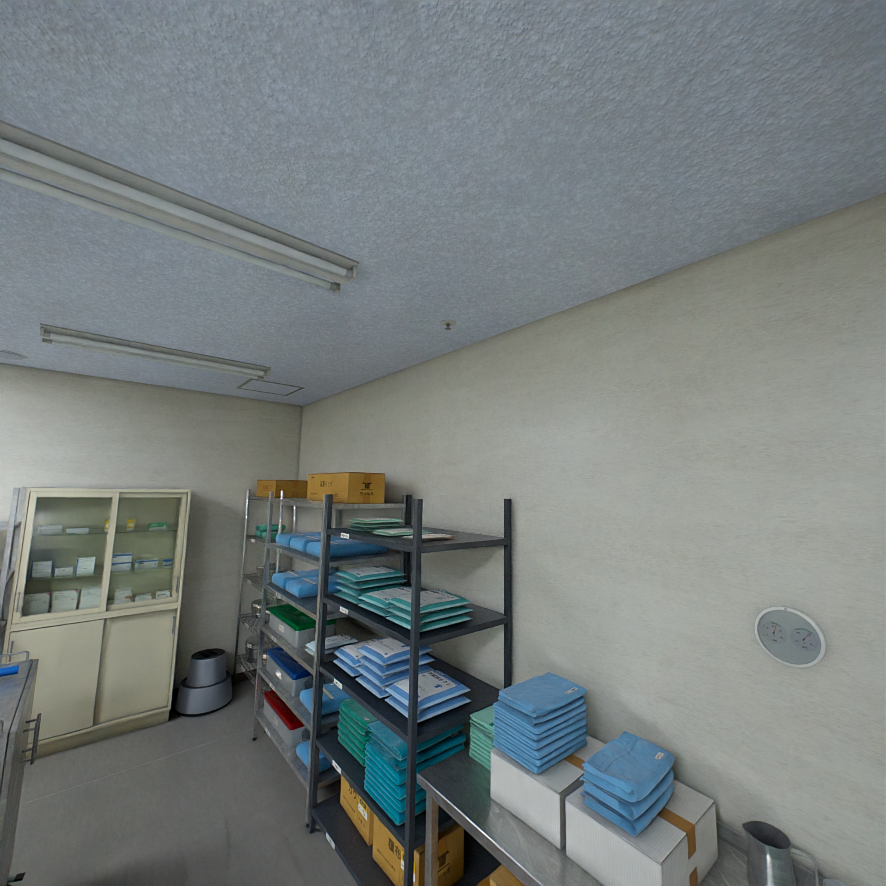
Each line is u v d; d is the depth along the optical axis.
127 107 0.988
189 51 0.857
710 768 1.411
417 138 1.060
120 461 3.552
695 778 1.441
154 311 2.156
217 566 3.946
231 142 1.083
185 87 0.935
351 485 2.644
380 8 0.774
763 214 1.324
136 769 2.730
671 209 1.308
